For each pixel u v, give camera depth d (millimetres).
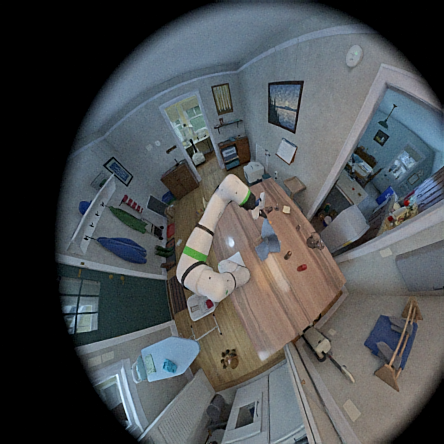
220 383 930
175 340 556
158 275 1343
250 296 859
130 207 988
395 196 1375
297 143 1108
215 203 430
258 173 2166
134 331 535
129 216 888
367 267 894
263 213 612
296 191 1353
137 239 1068
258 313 803
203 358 1078
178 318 1291
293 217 1172
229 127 1948
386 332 385
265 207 1225
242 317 787
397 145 1393
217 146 2199
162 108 774
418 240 311
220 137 2043
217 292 293
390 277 611
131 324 538
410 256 363
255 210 532
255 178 2243
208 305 1418
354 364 440
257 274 934
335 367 538
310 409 218
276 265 965
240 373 1034
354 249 1071
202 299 1463
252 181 2270
